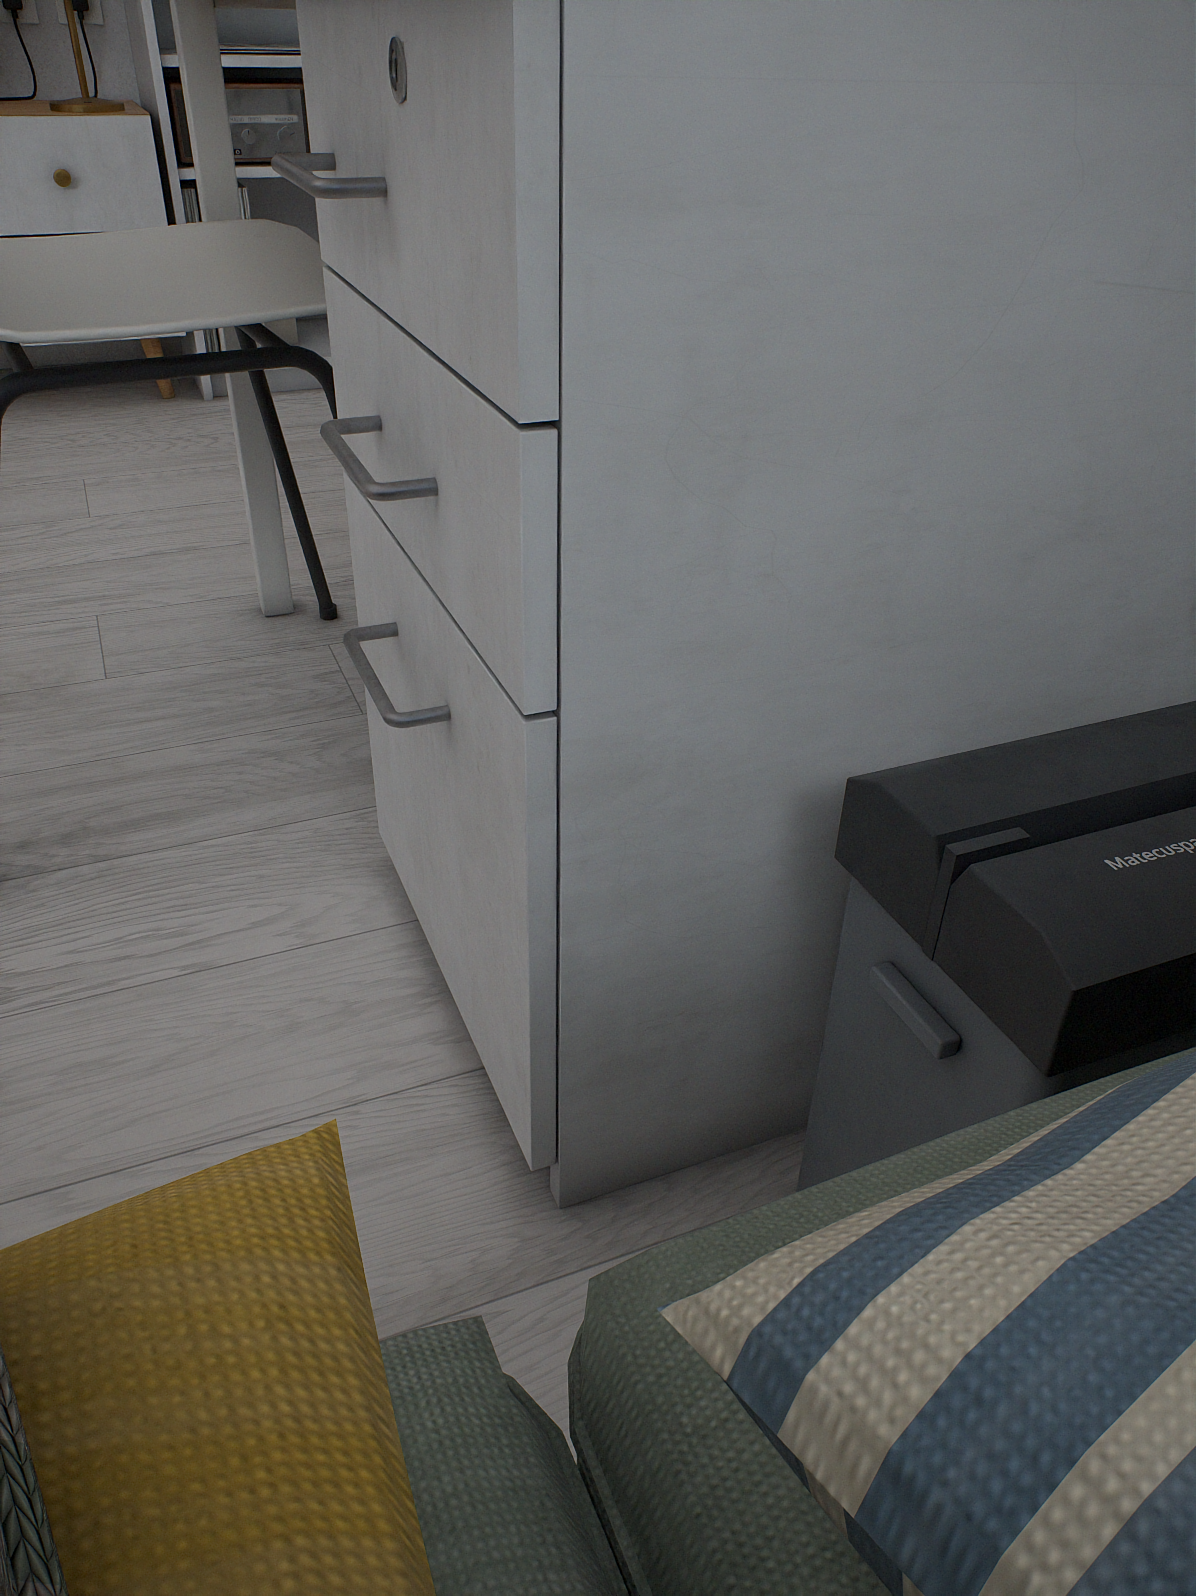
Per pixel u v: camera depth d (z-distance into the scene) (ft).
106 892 3.566
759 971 2.487
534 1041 2.345
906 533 2.025
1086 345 1.963
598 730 1.994
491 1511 0.790
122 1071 2.972
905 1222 0.617
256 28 8.028
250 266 3.976
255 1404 0.510
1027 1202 0.609
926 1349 0.550
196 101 4.107
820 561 1.987
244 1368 0.522
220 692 4.612
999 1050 1.752
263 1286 0.563
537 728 1.952
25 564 5.616
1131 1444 0.490
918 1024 1.869
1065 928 1.597
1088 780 1.905
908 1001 1.897
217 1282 0.553
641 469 1.770
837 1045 2.214
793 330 1.746
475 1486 0.801
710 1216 2.648
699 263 1.638
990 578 2.154
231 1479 0.472
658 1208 2.663
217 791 4.034
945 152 1.691
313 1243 0.606
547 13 1.413
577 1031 2.368
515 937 2.275
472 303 1.755
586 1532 0.882
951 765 1.935
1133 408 2.073
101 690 4.607
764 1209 1.018
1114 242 1.878
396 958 3.344
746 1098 2.706
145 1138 2.798
